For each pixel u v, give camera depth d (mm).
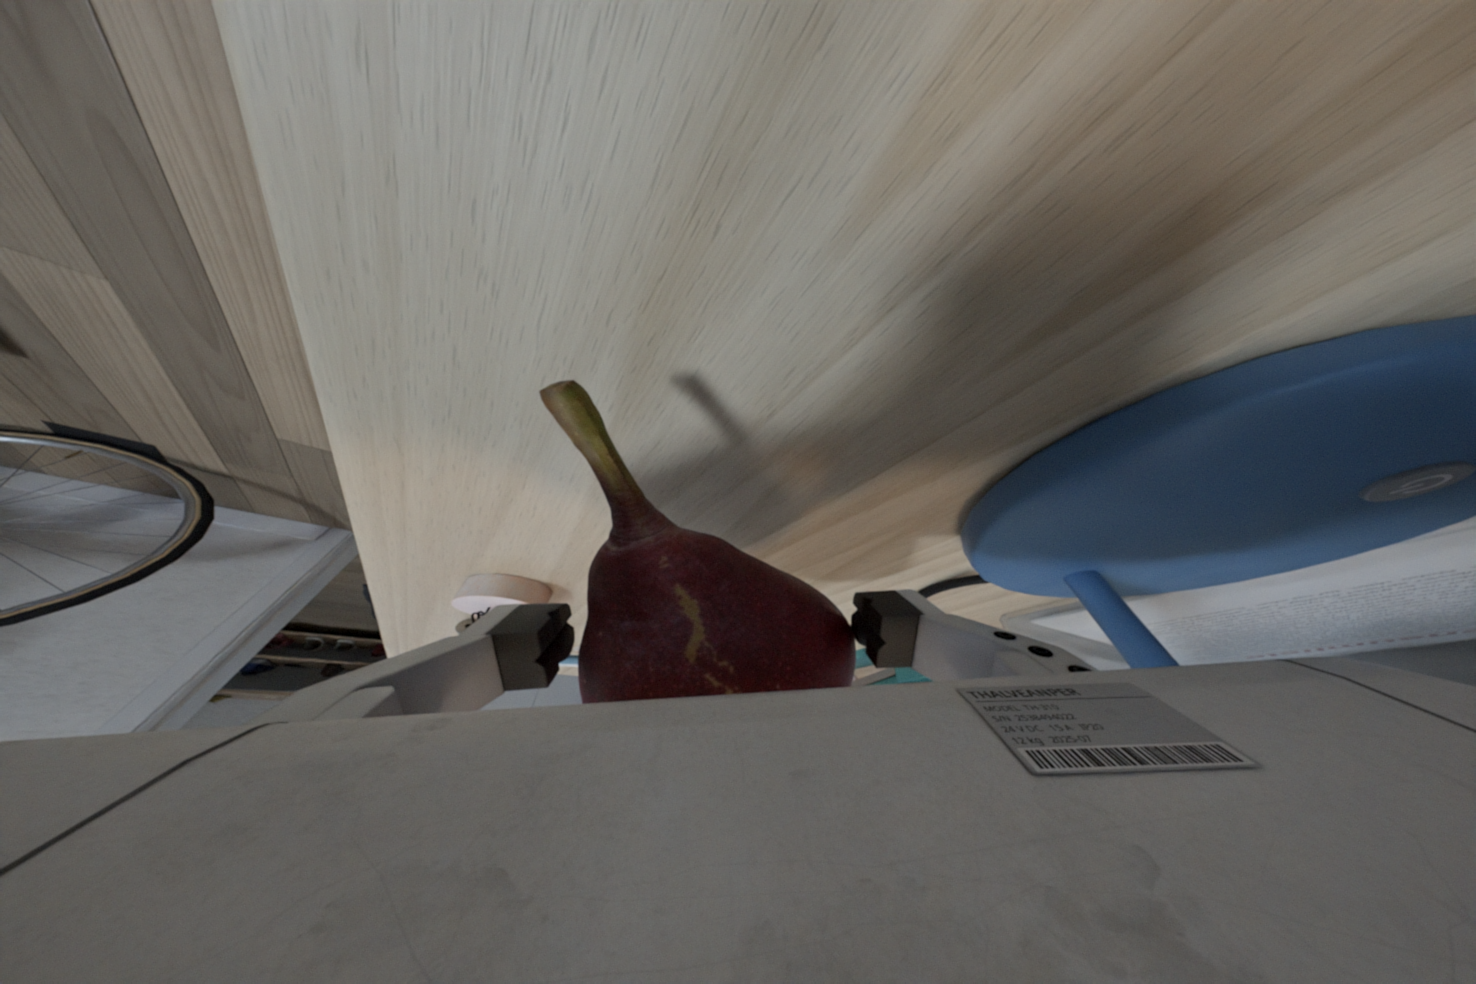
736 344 86
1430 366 74
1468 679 297
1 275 650
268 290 674
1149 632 128
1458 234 69
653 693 72
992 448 115
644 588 73
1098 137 58
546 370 91
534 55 50
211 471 1083
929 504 140
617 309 79
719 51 50
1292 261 72
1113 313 81
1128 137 58
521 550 167
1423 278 75
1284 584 191
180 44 444
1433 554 164
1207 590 197
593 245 69
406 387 94
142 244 613
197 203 569
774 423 106
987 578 160
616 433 108
